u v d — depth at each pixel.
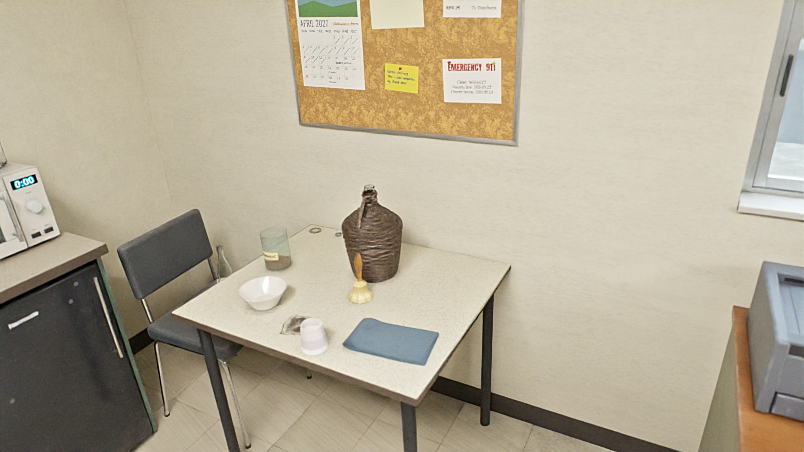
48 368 1.716
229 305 1.715
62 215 2.255
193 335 2.003
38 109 2.100
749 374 1.300
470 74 1.686
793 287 1.337
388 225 1.731
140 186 2.570
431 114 1.809
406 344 1.476
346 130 2.025
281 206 2.362
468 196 1.881
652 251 1.640
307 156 2.172
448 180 1.895
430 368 1.389
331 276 1.859
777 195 1.505
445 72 1.724
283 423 2.215
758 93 1.346
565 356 1.948
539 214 1.776
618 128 1.547
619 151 1.571
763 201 1.470
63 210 2.255
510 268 1.888
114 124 2.398
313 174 2.195
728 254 1.535
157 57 2.373
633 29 1.428
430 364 1.404
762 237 1.473
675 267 1.625
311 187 2.229
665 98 1.456
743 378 1.288
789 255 1.457
